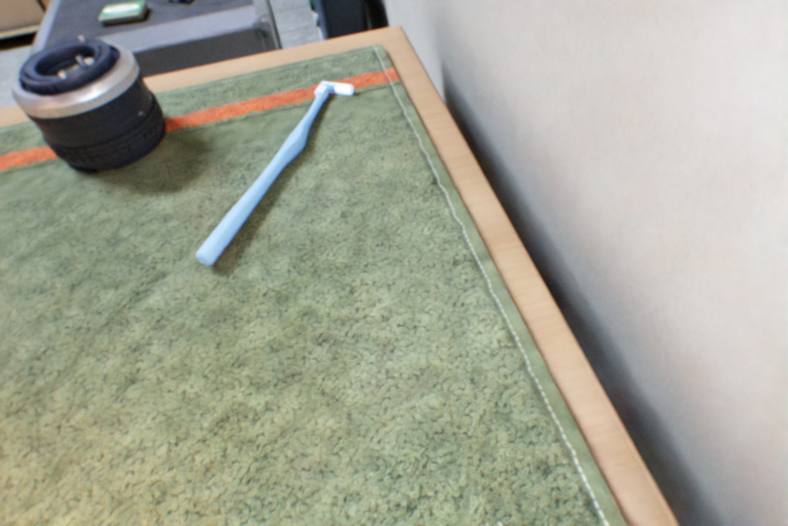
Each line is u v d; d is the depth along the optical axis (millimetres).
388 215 253
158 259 248
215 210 267
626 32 167
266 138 302
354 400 193
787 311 132
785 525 152
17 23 2285
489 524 162
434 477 173
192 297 231
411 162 277
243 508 172
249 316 222
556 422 181
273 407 194
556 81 223
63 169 301
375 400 192
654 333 197
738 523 175
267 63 366
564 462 172
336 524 166
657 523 162
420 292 222
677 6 142
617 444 178
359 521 166
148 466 184
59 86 261
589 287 242
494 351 201
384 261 235
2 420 201
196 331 219
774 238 130
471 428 182
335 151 289
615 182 197
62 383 209
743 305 147
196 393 201
